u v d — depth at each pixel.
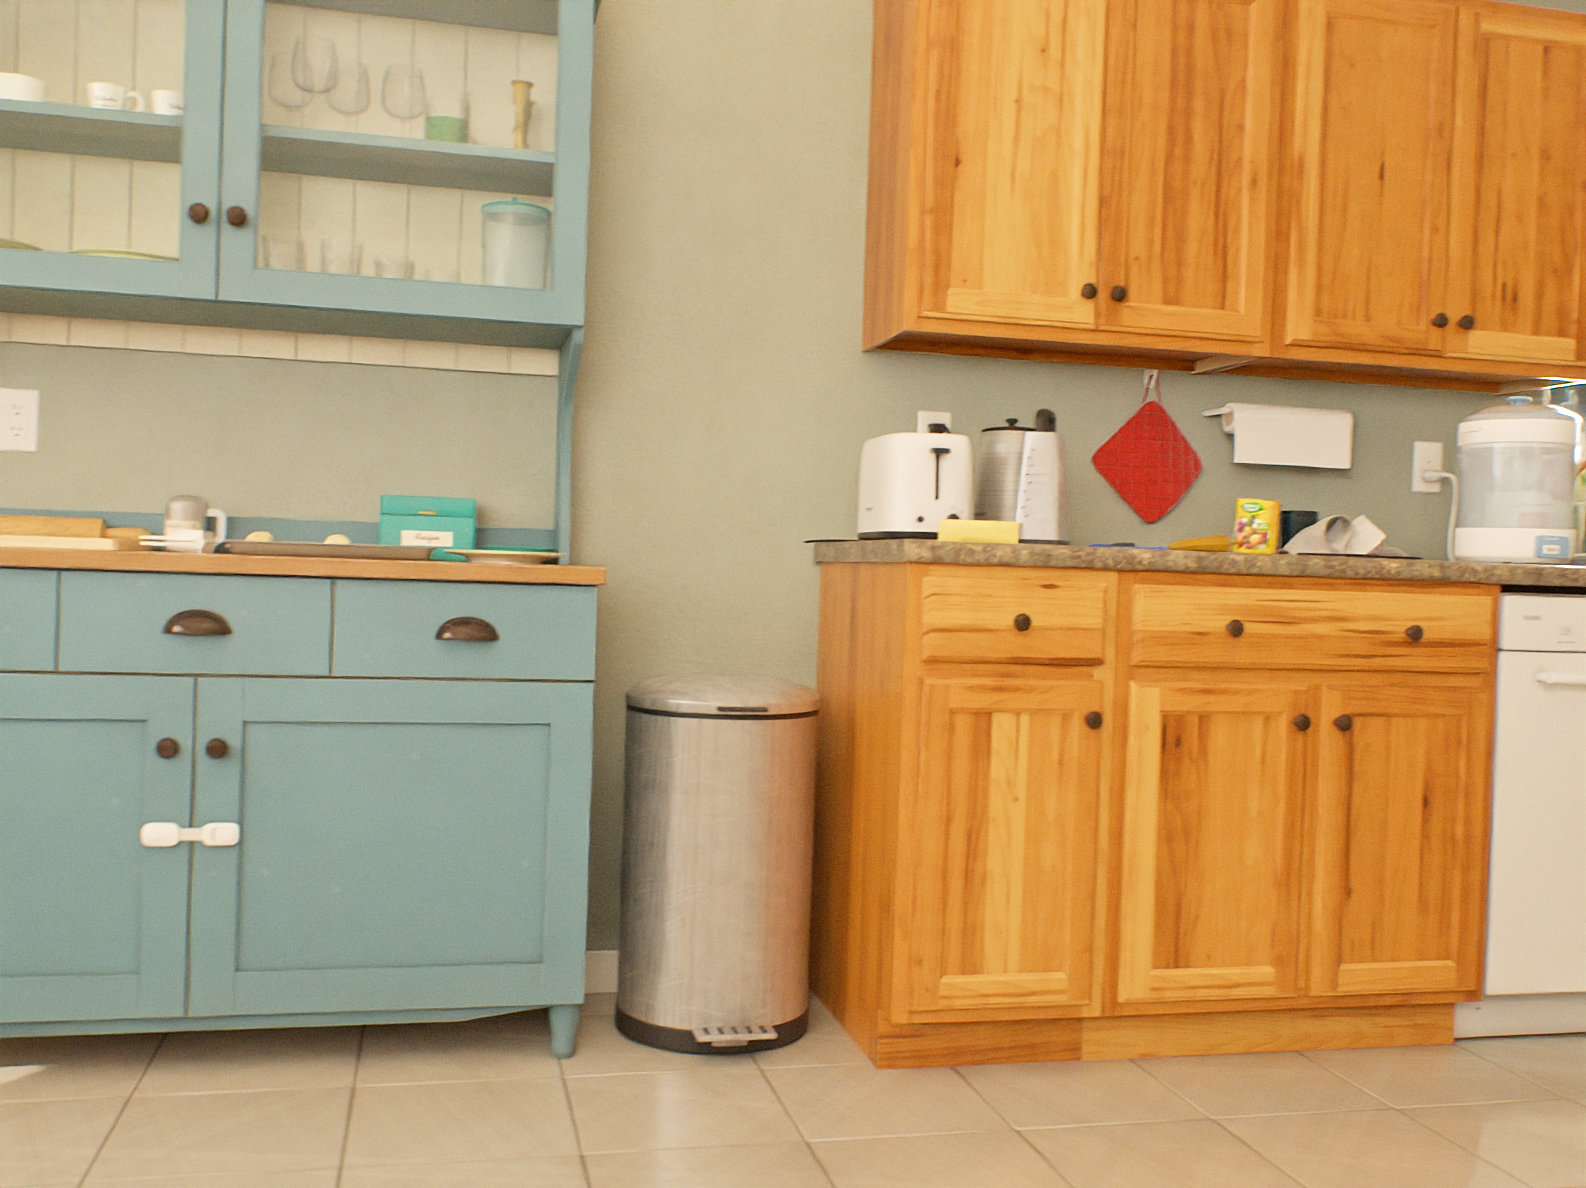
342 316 2.644
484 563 2.522
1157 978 2.628
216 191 2.523
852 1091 2.502
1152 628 2.611
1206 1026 2.758
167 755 2.395
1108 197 2.902
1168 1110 2.463
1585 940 2.854
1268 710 2.667
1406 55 3.054
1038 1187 2.135
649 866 2.696
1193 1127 2.391
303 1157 2.151
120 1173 2.075
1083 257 2.892
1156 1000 2.634
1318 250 3.017
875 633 2.713
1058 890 2.589
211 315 2.685
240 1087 2.422
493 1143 2.227
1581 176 3.148
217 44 2.518
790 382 3.097
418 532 2.801
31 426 2.762
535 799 2.570
